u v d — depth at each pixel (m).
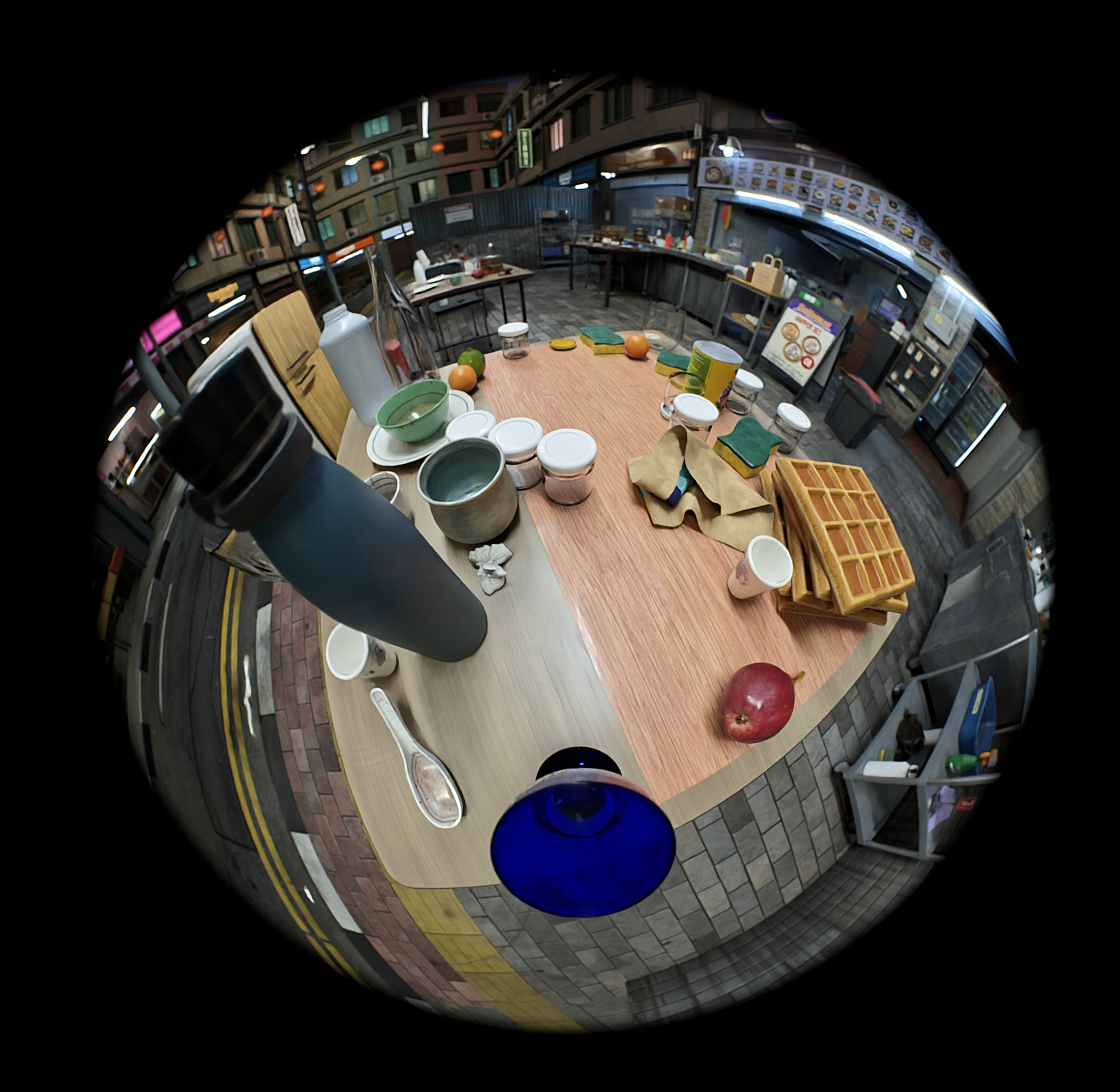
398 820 0.161
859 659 0.220
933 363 0.915
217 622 0.905
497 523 0.263
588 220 3.734
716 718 0.211
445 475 0.278
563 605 0.265
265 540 0.065
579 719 0.218
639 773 0.194
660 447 0.301
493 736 0.210
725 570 0.278
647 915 0.449
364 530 0.099
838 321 1.072
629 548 0.291
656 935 0.380
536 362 0.476
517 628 0.255
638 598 0.266
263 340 0.482
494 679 0.234
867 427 1.303
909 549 1.122
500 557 0.274
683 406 0.303
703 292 2.135
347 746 0.191
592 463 0.267
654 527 0.302
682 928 0.386
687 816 0.170
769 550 0.231
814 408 1.776
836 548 0.191
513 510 0.277
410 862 0.138
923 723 0.509
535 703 0.224
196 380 0.344
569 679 0.234
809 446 1.501
